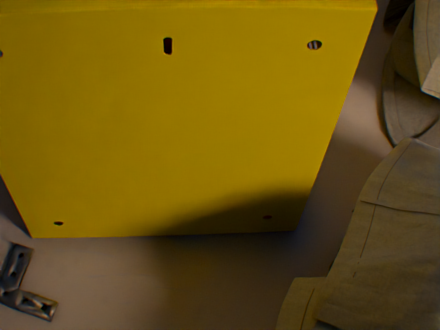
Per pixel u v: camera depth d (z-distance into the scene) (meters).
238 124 0.438
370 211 0.507
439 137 0.654
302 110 0.428
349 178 0.638
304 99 0.417
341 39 0.366
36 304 0.549
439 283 0.377
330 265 0.561
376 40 0.734
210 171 0.493
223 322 0.558
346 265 0.458
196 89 0.400
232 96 0.409
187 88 0.398
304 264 0.590
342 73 0.395
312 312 0.453
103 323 0.550
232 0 0.338
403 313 0.383
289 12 0.343
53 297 0.558
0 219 0.592
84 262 0.577
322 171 0.641
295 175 0.508
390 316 0.391
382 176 0.543
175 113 0.422
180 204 0.539
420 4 0.641
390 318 0.390
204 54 0.371
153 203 0.534
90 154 0.459
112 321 0.551
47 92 0.390
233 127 0.441
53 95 0.394
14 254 0.571
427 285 0.381
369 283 0.423
